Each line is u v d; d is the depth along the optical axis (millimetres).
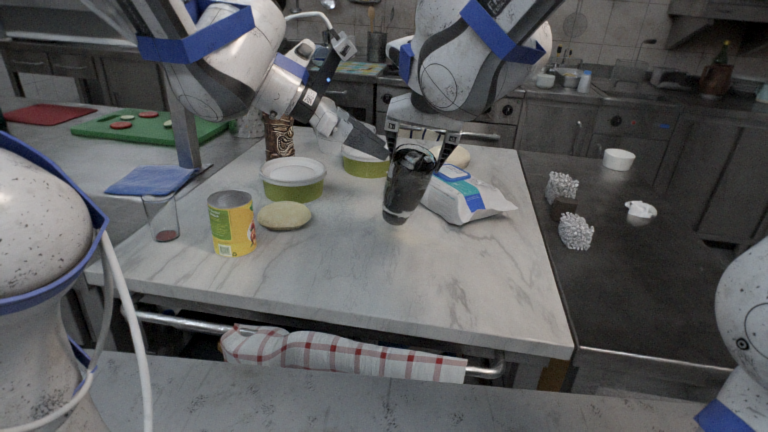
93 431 405
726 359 633
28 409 334
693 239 952
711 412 348
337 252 823
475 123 2445
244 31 512
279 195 975
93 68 2734
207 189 1028
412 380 605
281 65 631
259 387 579
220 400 558
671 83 2591
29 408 334
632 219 1021
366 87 2461
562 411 574
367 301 702
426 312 687
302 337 673
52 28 981
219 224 754
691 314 721
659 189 2478
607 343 649
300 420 539
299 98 657
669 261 865
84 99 3482
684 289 783
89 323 836
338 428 533
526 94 2311
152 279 719
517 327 669
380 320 675
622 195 1143
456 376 642
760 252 245
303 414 547
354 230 900
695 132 2308
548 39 508
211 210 748
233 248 777
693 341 663
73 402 354
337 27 2991
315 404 561
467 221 876
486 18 403
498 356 672
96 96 3531
